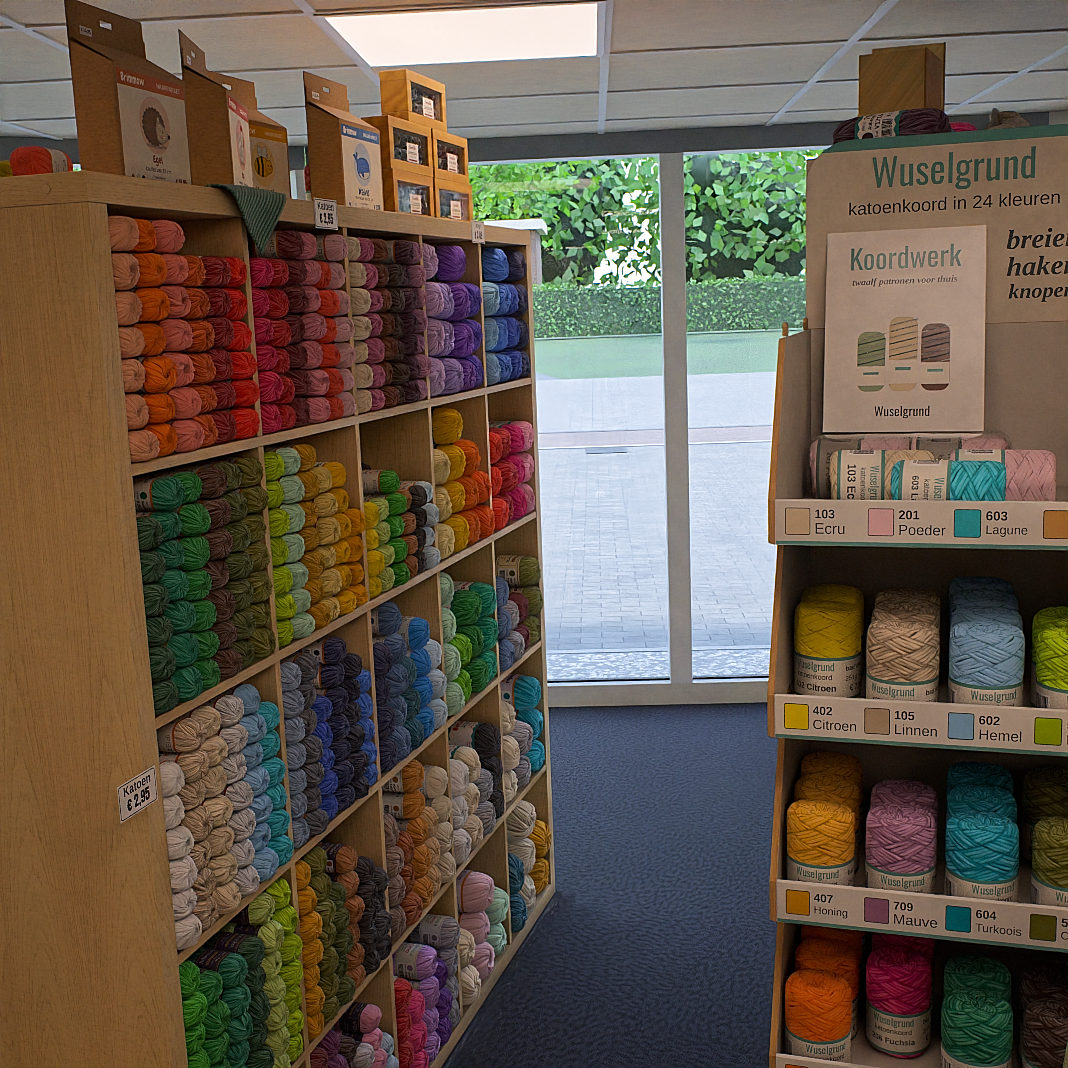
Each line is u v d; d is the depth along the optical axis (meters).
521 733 3.290
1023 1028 1.528
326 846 2.354
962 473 1.431
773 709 1.500
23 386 1.678
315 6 2.668
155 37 2.902
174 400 1.788
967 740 1.438
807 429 1.794
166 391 1.761
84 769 1.761
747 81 3.819
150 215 1.852
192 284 1.827
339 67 3.315
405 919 2.576
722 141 4.829
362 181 2.608
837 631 1.561
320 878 2.230
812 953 1.665
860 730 1.473
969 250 1.731
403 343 2.521
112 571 1.688
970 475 1.427
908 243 1.756
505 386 3.132
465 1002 2.940
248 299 1.974
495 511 3.067
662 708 5.184
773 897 1.539
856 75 3.790
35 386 1.672
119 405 1.666
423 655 2.647
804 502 1.444
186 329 1.795
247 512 1.956
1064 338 1.720
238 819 1.958
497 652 3.110
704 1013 2.965
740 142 4.826
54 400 1.667
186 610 1.800
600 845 3.903
